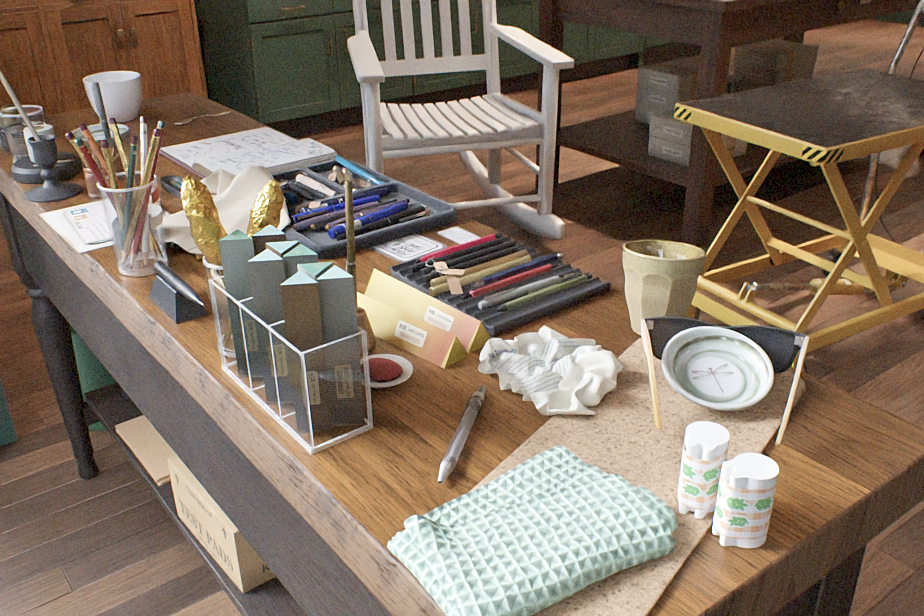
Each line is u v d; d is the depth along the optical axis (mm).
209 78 4353
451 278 984
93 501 1872
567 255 2972
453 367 853
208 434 1008
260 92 3989
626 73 5357
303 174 1322
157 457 1666
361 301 929
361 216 1172
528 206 3139
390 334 898
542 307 937
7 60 3584
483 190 3434
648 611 573
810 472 703
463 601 557
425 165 3840
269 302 748
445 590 571
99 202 1265
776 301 2653
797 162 3813
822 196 3441
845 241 2766
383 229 1122
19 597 1632
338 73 4194
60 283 1445
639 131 3458
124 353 1225
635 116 3588
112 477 1944
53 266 1450
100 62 3801
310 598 887
